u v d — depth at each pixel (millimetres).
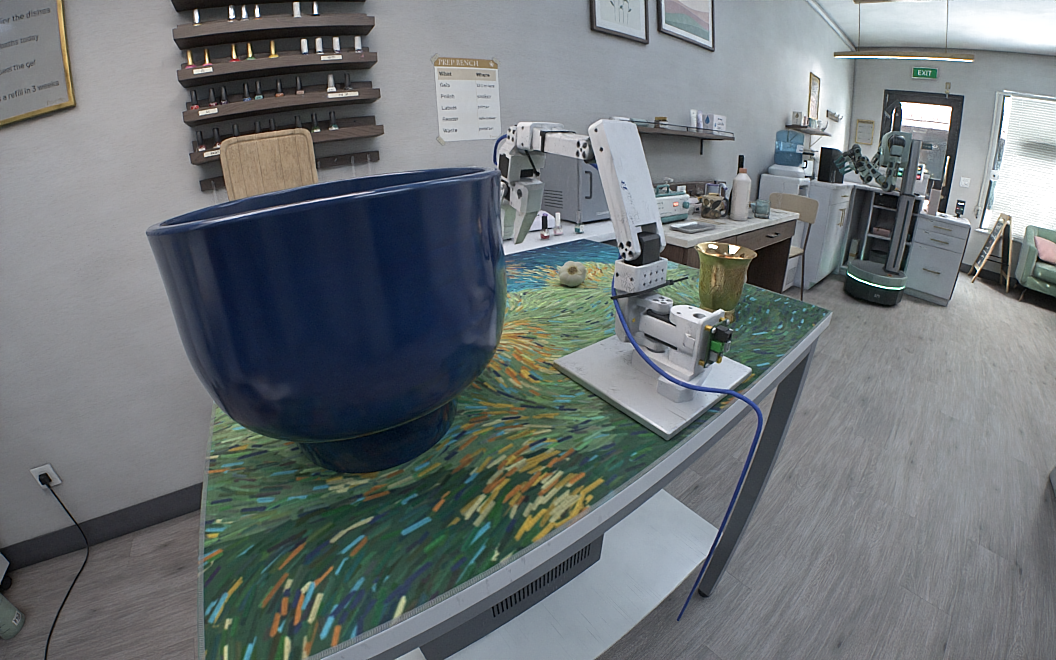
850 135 4104
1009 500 840
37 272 698
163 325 970
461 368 260
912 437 1260
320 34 953
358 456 289
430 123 1268
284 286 180
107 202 779
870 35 3099
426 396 245
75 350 815
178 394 1048
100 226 784
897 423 1356
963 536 803
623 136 368
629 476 290
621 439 330
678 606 874
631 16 1559
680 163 2101
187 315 192
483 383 424
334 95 983
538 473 301
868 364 1814
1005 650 468
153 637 715
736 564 957
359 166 1186
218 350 193
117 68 680
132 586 838
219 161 937
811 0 2552
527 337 519
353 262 189
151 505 1054
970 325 2103
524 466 309
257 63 833
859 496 1072
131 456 987
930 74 2967
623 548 838
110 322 867
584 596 735
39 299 717
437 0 1114
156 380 994
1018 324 2029
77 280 778
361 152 1163
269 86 944
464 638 626
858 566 848
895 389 1575
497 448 330
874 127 3799
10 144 562
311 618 188
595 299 629
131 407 959
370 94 1039
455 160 1368
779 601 824
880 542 894
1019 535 714
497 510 269
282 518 257
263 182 781
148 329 944
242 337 187
